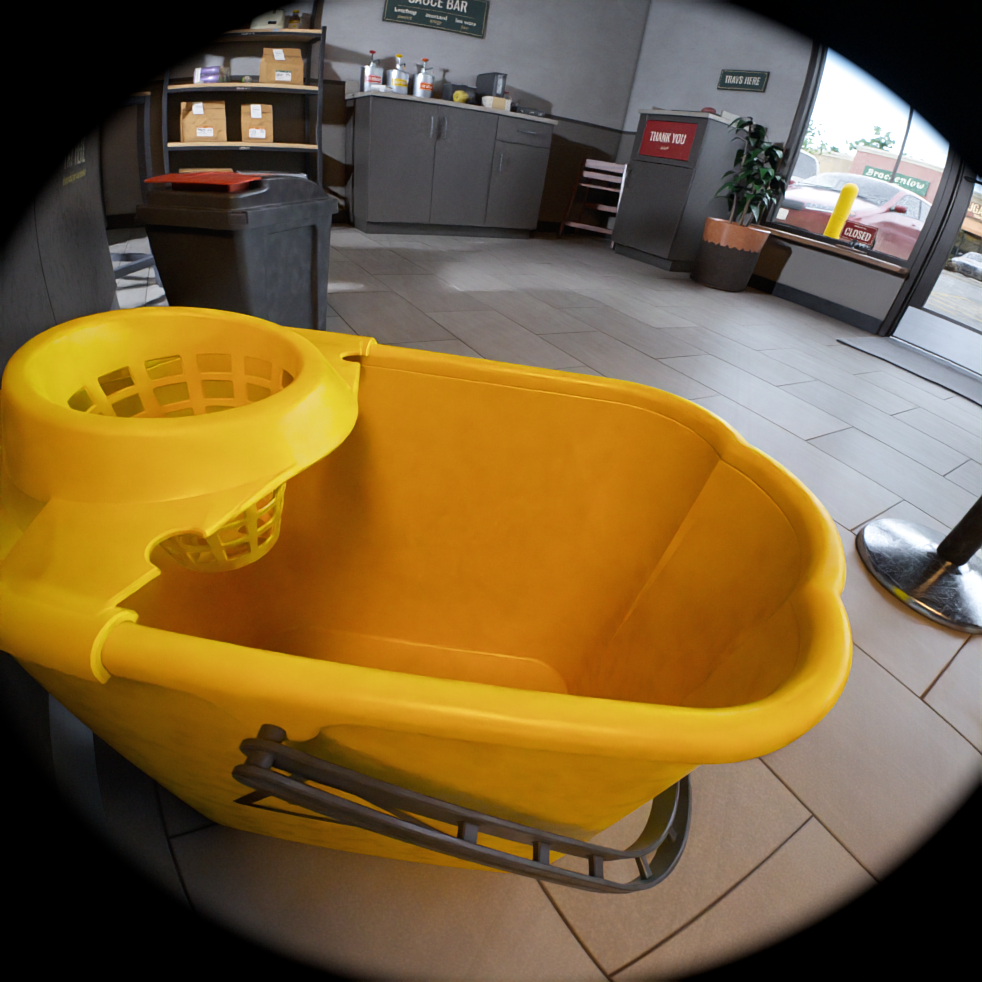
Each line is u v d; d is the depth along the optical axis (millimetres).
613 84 3684
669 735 157
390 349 401
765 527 316
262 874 395
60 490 195
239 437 221
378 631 617
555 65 3379
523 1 2936
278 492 309
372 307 1803
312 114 2881
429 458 456
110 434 193
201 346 313
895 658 716
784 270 3218
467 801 255
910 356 2494
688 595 379
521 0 2925
